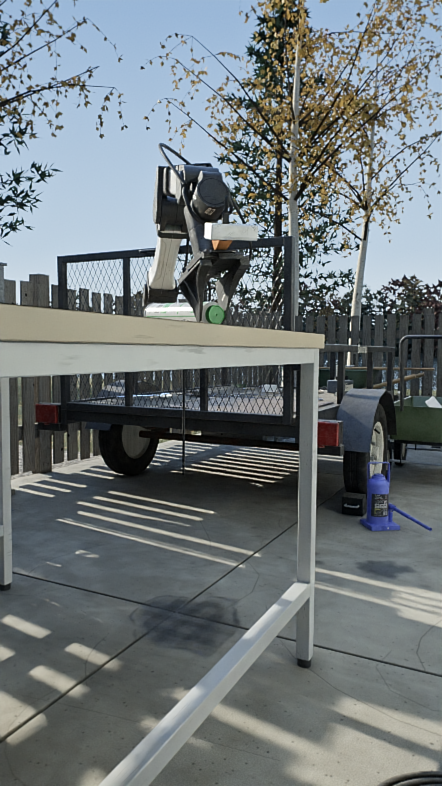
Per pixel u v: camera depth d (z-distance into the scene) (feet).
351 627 5.486
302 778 3.541
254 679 4.605
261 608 5.877
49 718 4.099
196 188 3.252
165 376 15.887
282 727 4.020
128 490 10.780
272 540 8.056
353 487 9.370
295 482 11.542
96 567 6.951
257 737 3.914
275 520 8.938
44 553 7.415
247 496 10.401
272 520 8.937
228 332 3.125
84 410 9.444
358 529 8.516
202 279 3.376
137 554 7.404
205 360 2.976
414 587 6.430
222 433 17.062
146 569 6.900
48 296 12.148
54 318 1.950
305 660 4.772
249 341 3.374
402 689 4.483
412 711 4.210
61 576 6.667
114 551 7.508
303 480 4.680
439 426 10.883
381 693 4.429
